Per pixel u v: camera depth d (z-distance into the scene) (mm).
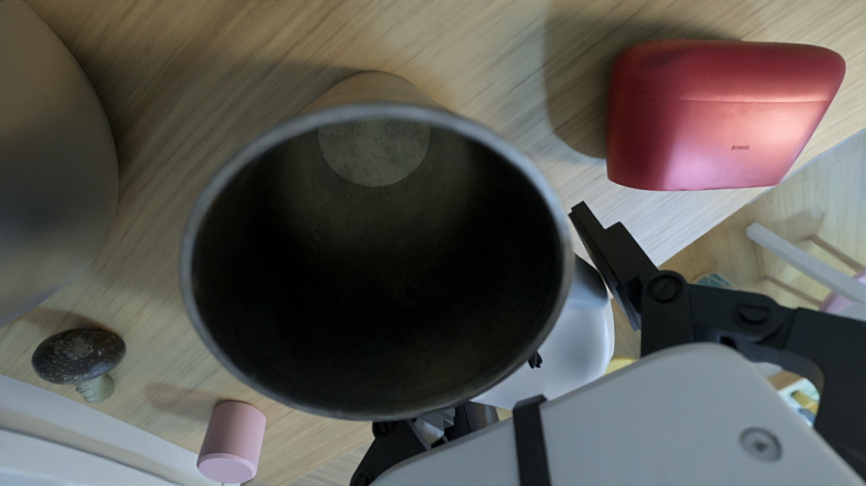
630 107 137
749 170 146
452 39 142
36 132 97
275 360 83
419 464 90
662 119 132
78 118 110
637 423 68
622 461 66
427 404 88
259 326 84
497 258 97
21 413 242
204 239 62
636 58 130
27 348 192
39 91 99
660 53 125
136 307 187
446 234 124
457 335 98
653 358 75
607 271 109
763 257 1335
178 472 301
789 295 1492
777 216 1232
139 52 127
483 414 171
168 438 250
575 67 153
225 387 227
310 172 137
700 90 125
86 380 171
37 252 103
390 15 134
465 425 163
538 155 173
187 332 200
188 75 134
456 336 98
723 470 56
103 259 170
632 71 131
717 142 136
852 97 176
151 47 127
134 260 173
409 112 51
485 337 92
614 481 64
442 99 154
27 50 98
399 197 156
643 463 63
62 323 186
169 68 132
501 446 81
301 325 95
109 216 135
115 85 132
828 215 1265
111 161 126
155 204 160
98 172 120
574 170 179
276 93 144
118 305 185
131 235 165
